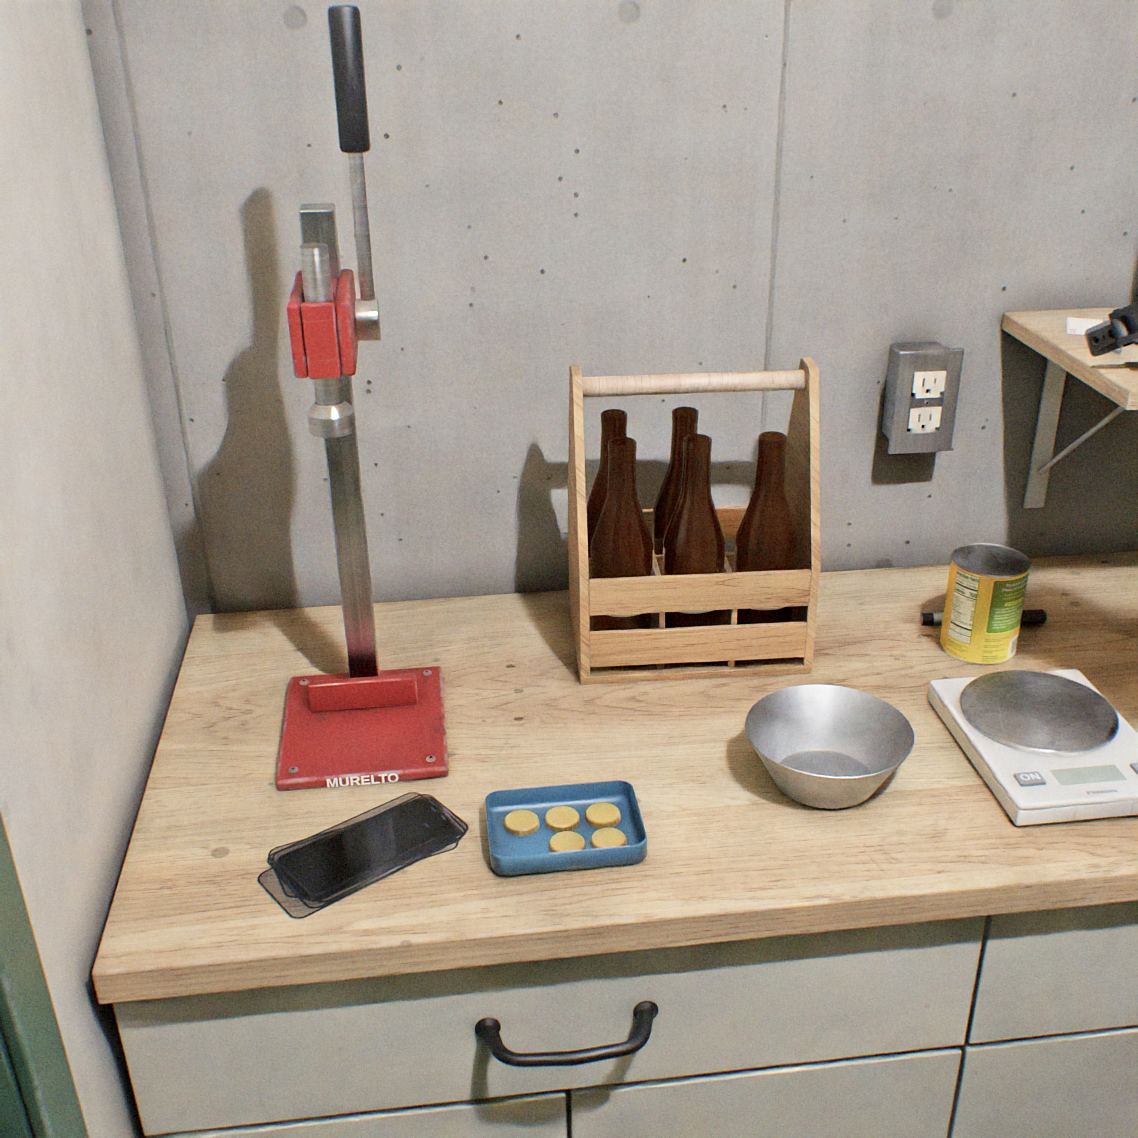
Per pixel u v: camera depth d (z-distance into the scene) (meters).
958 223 1.315
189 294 1.248
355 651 1.214
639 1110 1.087
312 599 1.415
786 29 1.207
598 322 1.314
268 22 1.148
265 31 1.151
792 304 1.332
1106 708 1.158
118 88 1.156
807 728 1.153
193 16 1.138
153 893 0.994
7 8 0.911
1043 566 1.488
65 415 0.987
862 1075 1.104
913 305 1.349
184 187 1.202
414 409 1.330
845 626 1.364
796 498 1.271
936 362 1.325
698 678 1.270
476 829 1.061
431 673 1.262
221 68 1.160
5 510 0.834
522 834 1.045
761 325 1.338
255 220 1.224
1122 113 1.285
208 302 1.253
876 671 1.281
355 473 1.132
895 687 1.253
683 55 1.206
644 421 1.370
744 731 1.187
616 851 1.005
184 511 1.349
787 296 1.327
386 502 1.374
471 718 1.211
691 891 0.990
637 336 1.326
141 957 0.931
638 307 1.312
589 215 1.263
